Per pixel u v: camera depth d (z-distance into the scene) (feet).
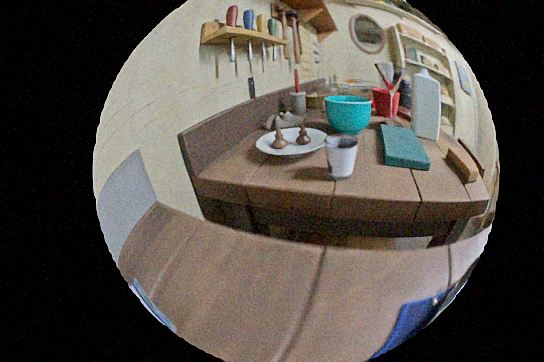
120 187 0.460
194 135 0.995
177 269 0.409
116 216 0.396
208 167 1.151
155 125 0.736
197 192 1.122
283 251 0.500
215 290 0.370
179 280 0.371
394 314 0.251
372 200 0.774
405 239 3.595
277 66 2.167
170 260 0.437
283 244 0.523
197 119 1.079
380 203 0.769
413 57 4.266
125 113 0.468
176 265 0.422
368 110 1.287
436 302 0.184
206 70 1.038
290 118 1.705
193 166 1.016
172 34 0.538
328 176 0.943
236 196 1.008
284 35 1.950
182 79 0.848
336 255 0.470
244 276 0.423
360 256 0.453
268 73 1.965
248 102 1.544
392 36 4.451
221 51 1.120
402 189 0.783
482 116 3.258
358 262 0.436
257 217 1.325
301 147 1.236
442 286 0.241
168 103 0.797
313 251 0.492
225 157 1.260
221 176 1.032
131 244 0.431
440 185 0.755
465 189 0.671
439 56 3.793
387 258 0.425
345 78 6.256
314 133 1.323
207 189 1.066
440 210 0.680
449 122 5.209
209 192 1.074
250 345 0.214
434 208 0.688
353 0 3.511
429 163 0.864
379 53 5.226
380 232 1.084
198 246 0.510
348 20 4.747
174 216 0.637
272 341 0.238
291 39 2.498
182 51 0.737
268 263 0.464
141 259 0.386
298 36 2.472
